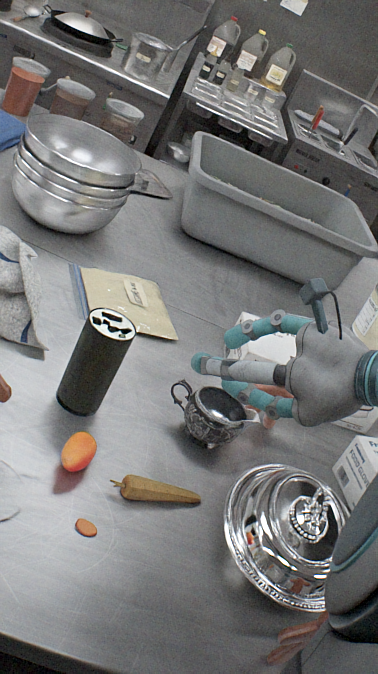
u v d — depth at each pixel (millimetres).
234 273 1664
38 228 1415
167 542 810
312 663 213
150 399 1078
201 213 1690
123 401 1042
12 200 1470
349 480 1056
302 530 824
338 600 210
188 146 4001
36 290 1059
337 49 4387
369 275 2090
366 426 1250
